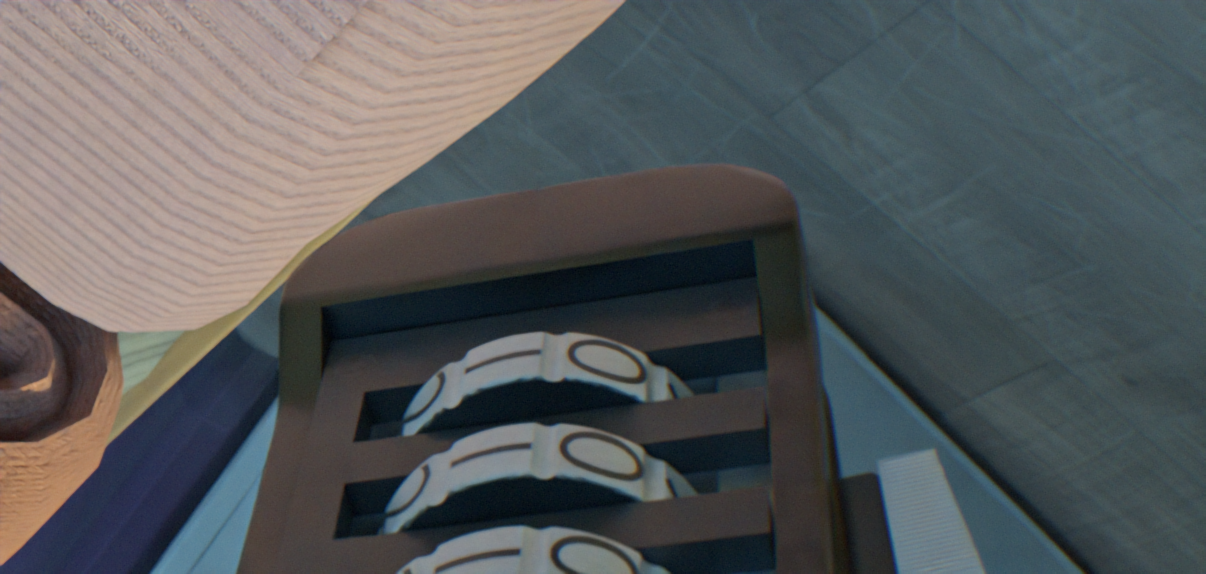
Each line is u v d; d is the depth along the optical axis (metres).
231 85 0.307
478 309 0.119
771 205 0.115
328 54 0.290
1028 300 1.603
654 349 0.112
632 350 0.111
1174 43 1.352
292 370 0.120
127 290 0.377
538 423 0.109
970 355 1.687
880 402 1.735
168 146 0.329
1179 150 1.413
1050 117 1.460
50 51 0.328
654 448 0.105
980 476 1.757
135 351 0.536
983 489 1.754
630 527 0.100
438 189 1.938
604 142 1.758
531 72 0.305
